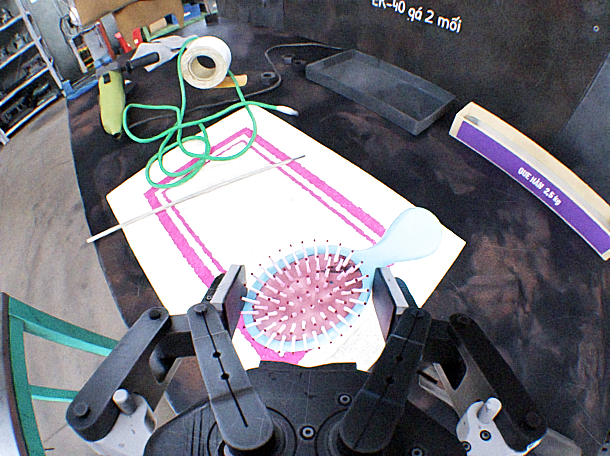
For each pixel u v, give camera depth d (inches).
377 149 15.80
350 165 14.82
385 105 16.78
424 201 13.60
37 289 41.82
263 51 24.86
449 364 3.61
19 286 41.79
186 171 14.38
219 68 19.34
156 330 3.30
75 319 39.08
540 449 5.76
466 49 17.07
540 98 14.68
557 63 11.98
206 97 19.87
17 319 9.84
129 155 16.39
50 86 90.40
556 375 8.10
